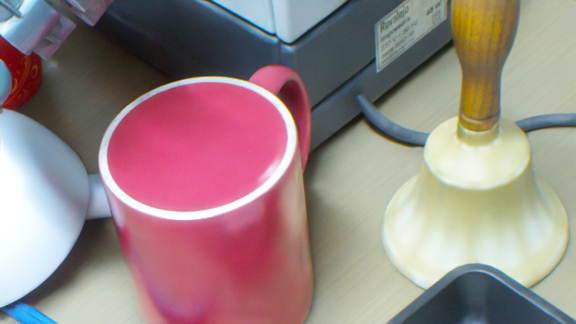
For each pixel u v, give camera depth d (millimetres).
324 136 642
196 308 555
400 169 637
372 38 624
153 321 582
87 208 615
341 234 619
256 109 543
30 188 590
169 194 523
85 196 615
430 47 662
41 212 593
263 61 611
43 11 463
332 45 606
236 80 554
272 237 532
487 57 510
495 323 561
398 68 653
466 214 564
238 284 542
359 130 658
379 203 626
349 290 597
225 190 519
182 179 527
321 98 623
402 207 602
